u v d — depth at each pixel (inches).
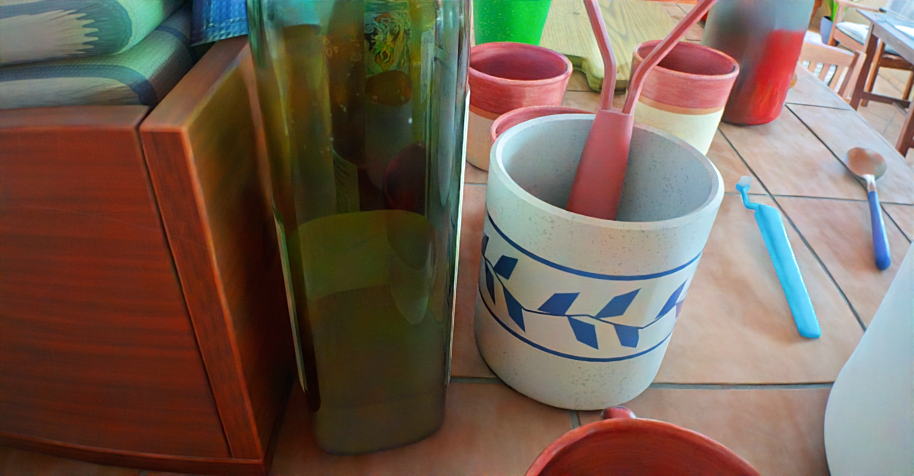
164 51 8.22
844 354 13.41
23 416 9.42
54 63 7.50
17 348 8.39
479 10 22.03
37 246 7.25
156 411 9.18
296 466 10.57
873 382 9.39
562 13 31.90
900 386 8.56
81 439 9.71
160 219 7.10
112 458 10.00
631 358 10.92
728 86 18.93
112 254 7.34
